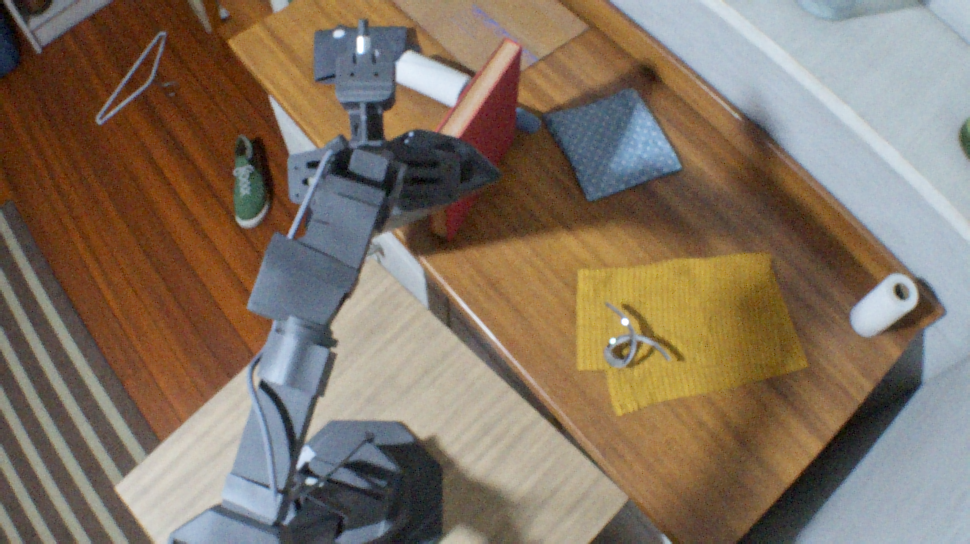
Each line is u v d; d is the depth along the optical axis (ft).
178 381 5.907
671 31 3.479
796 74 2.115
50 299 6.166
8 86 7.211
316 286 1.689
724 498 2.866
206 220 6.530
